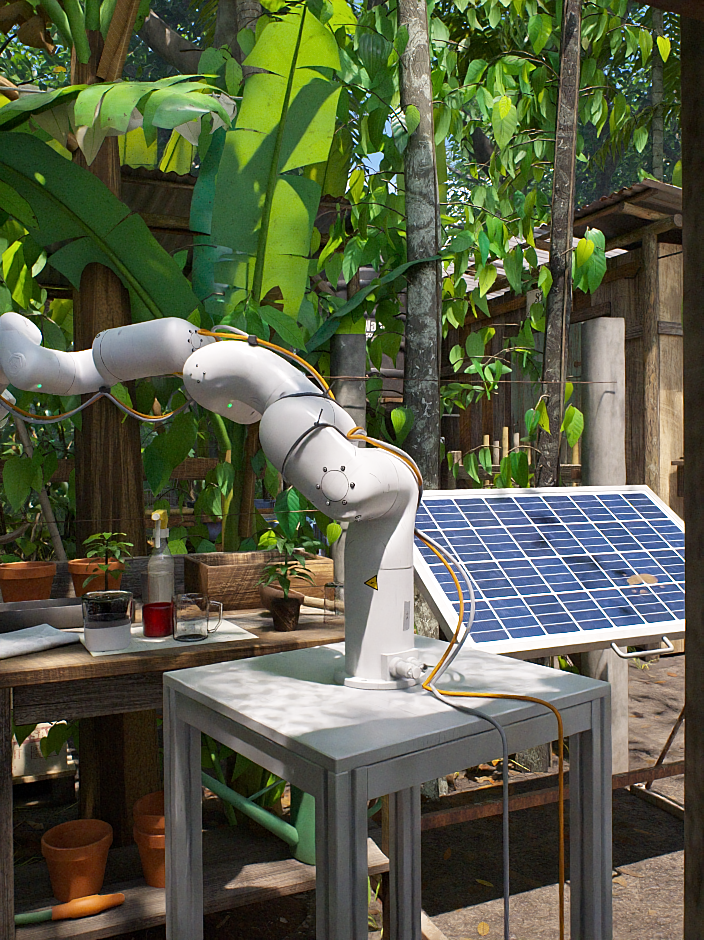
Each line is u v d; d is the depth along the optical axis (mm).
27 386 1307
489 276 2763
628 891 2078
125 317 2187
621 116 2874
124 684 1386
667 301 4502
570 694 1028
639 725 3379
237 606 1799
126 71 15489
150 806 1570
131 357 1245
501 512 2267
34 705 1328
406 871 1373
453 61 2757
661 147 8983
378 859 1599
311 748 845
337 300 2676
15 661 1345
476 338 2947
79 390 1403
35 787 2786
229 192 2005
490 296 6552
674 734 2532
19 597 1737
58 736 2397
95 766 2152
